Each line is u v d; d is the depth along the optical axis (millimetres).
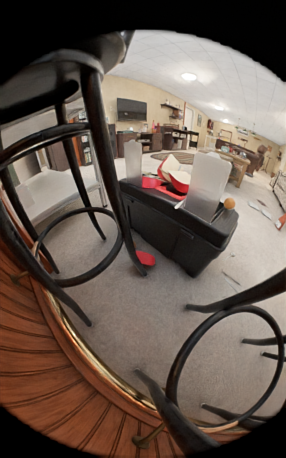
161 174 485
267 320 179
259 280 522
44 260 497
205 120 4170
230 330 383
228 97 1229
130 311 467
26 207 602
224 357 309
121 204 274
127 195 562
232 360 290
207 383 245
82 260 625
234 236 751
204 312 310
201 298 495
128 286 540
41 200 661
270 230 822
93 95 91
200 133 4606
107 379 169
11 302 210
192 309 395
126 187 549
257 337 327
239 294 180
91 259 631
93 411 98
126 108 1719
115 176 224
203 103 2345
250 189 1497
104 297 502
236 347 325
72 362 251
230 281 538
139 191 499
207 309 291
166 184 539
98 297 501
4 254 310
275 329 154
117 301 493
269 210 1095
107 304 482
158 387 154
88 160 1999
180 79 1056
